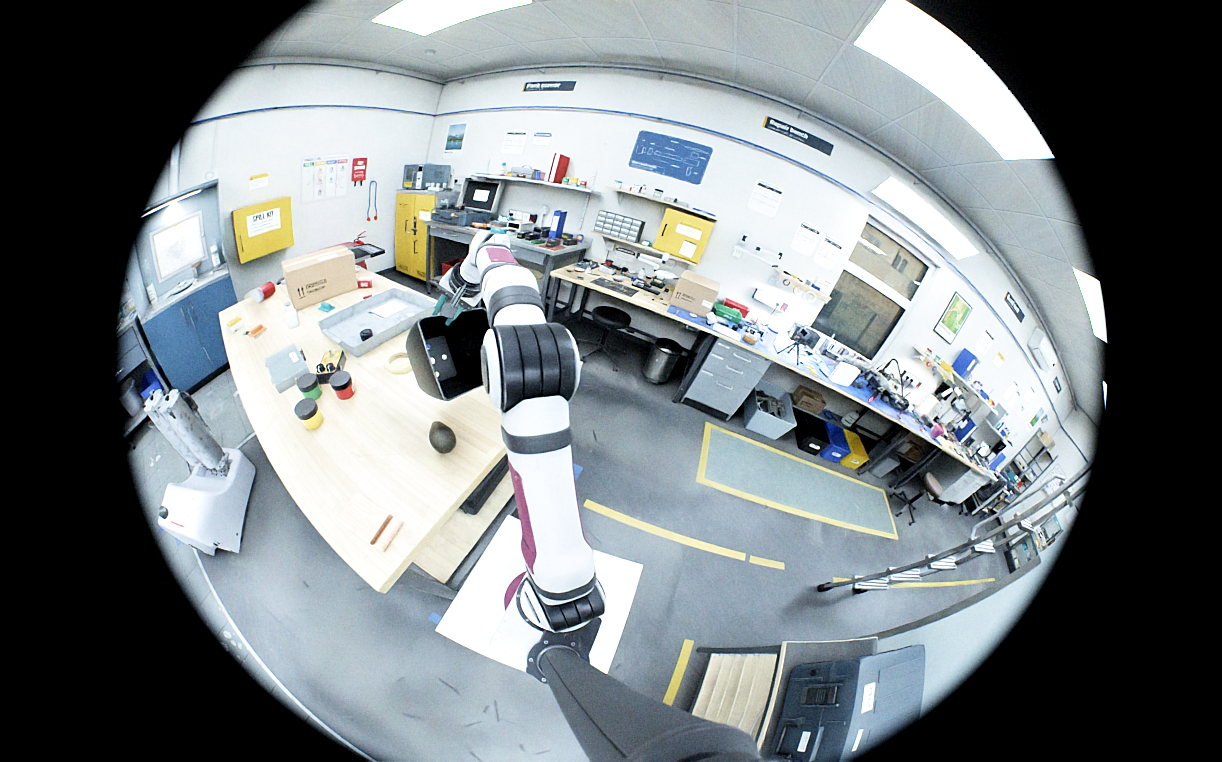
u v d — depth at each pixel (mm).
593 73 1610
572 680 107
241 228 832
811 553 1278
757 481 1757
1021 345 1019
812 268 1995
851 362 1847
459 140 2311
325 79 696
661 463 1739
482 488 966
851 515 1572
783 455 2044
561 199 2428
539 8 692
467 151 2373
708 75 1371
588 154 2109
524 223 2336
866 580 785
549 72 1671
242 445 741
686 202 2105
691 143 1801
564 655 188
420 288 2852
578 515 224
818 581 1095
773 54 782
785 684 314
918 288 1657
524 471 198
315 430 454
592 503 1393
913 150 885
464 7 545
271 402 433
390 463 486
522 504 205
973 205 801
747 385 1980
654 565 1152
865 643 369
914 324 1766
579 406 1996
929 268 1507
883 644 330
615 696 69
